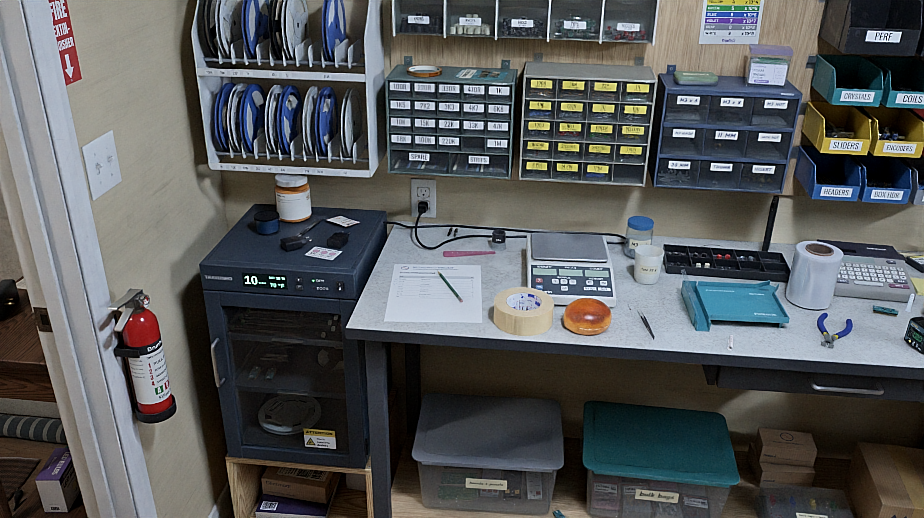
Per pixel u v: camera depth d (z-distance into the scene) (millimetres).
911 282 1854
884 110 1924
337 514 2341
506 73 1941
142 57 1754
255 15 1892
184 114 1977
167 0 1851
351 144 1990
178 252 1992
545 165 1939
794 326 1735
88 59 1547
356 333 1709
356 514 2342
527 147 1988
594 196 2132
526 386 2428
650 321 1746
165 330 1947
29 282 1584
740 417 2392
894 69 1880
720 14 1880
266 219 2011
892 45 1682
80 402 1695
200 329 2153
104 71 1606
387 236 2254
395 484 2259
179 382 2042
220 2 1860
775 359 1623
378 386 1816
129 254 1751
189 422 2117
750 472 2323
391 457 2424
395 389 2449
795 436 2281
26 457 2642
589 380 2393
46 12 1381
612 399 2415
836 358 1622
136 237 1778
